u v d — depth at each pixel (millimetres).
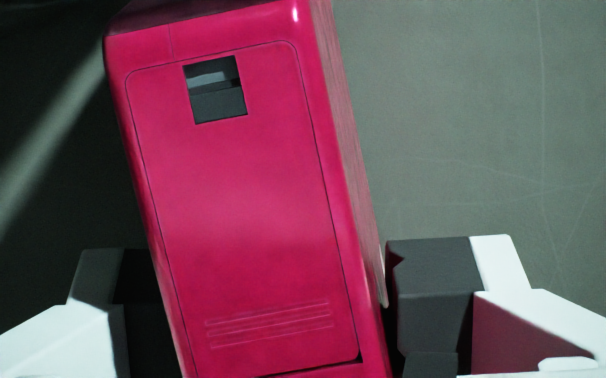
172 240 124
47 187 183
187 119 120
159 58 119
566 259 183
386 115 179
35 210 184
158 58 119
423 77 177
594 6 174
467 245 149
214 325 126
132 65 119
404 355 141
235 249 124
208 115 120
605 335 126
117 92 120
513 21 175
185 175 122
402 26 176
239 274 124
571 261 183
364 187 163
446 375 102
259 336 126
